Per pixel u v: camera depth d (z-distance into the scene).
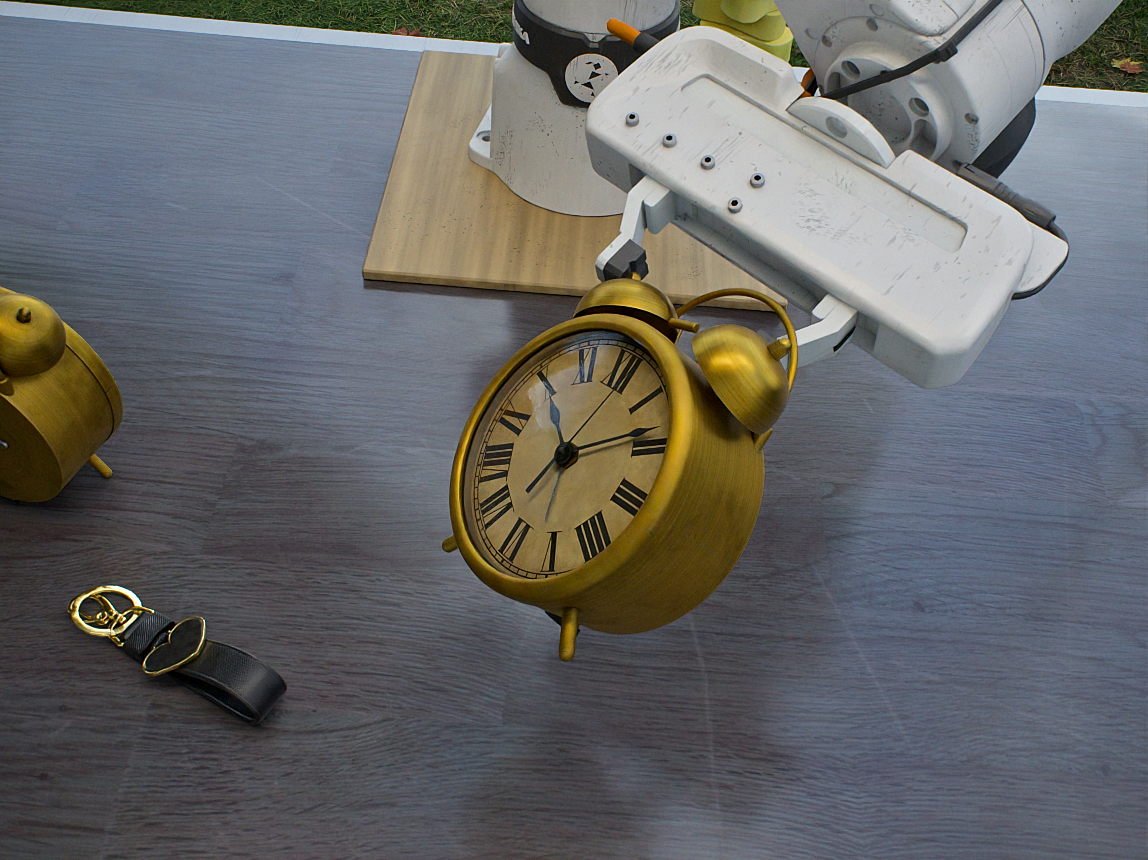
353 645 0.597
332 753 0.556
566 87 0.776
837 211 0.453
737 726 0.578
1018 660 0.614
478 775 0.552
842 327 0.440
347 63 0.985
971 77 0.455
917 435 0.722
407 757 0.557
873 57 0.468
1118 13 2.647
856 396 0.743
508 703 0.579
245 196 0.851
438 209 0.838
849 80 0.489
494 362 0.746
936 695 0.596
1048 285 0.832
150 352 0.735
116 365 0.725
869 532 0.667
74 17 1.016
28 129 0.892
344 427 0.700
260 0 2.481
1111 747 0.582
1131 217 0.894
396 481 0.674
